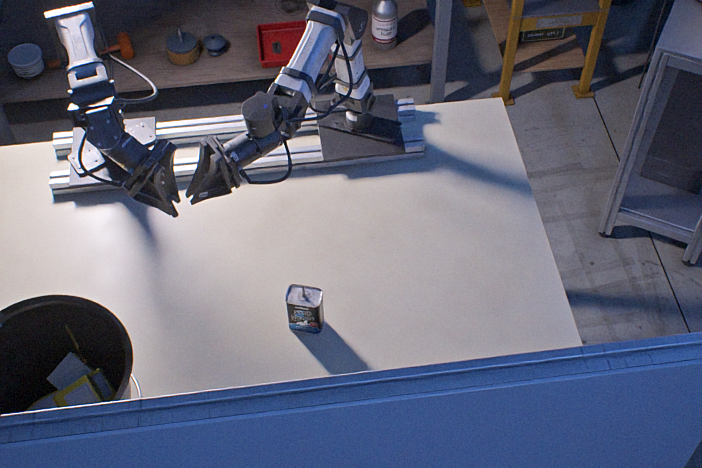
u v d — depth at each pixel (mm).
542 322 1959
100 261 2067
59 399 1666
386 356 1911
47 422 1156
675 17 2547
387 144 2214
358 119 2194
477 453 1320
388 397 1166
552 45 3506
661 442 1374
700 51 2461
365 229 2116
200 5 3531
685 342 1211
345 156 2192
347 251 2078
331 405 1160
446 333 1944
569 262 3048
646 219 2977
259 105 1706
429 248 2081
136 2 3545
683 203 3002
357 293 2008
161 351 1923
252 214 2146
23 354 1738
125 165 1690
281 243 2093
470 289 2012
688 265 3028
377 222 2128
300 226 2123
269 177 2215
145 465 1214
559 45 3505
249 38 3412
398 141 2220
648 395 1246
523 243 2087
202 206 2162
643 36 3733
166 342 1937
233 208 2157
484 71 3615
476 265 2051
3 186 2205
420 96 3533
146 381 1881
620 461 1410
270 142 1760
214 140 1734
